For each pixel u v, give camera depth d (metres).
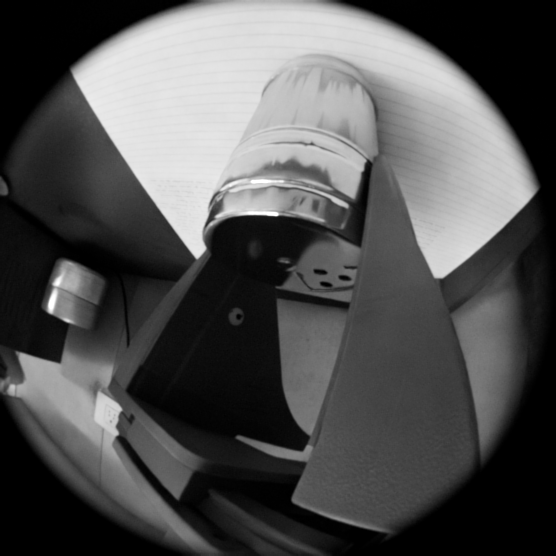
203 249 0.326
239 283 0.092
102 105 0.116
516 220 0.116
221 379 0.085
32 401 0.551
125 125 0.137
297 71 0.073
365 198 0.055
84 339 0.559
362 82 0.073
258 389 0.096
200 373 0.080
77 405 0.494
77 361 0.542
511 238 0.135
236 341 0.090
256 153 0.057
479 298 0.356
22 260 0.337
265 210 0.051
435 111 0.083
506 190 0.101
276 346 0.103
